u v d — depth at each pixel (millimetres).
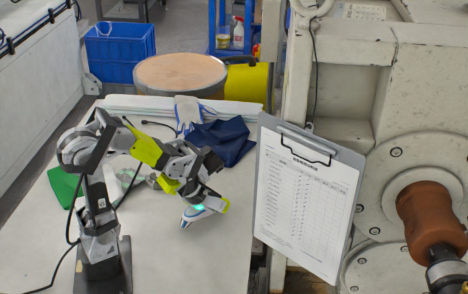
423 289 1020
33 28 2299
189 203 1095
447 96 772
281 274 1070
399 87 772
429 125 807
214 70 2034
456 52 727
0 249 1073
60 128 2869
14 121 2194
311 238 909
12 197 2308
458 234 742
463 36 757
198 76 1980
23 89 2253
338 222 840
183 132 1524
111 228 934
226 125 1547
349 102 882
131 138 852
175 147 1016
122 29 3118
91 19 4616
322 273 931
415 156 832
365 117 896
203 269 1040
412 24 803
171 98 1646
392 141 824
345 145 850
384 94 795
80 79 2927
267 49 2198
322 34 745
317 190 842
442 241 748
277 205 937
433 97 776
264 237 1014
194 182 1020
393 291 1034
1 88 2063
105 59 2949
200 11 4876
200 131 1493
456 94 768
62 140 835
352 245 993
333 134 853
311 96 884
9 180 2190
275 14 2097
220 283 1008
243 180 1316
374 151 840
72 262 1047
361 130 867
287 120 834
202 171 995
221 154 1381
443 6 902
